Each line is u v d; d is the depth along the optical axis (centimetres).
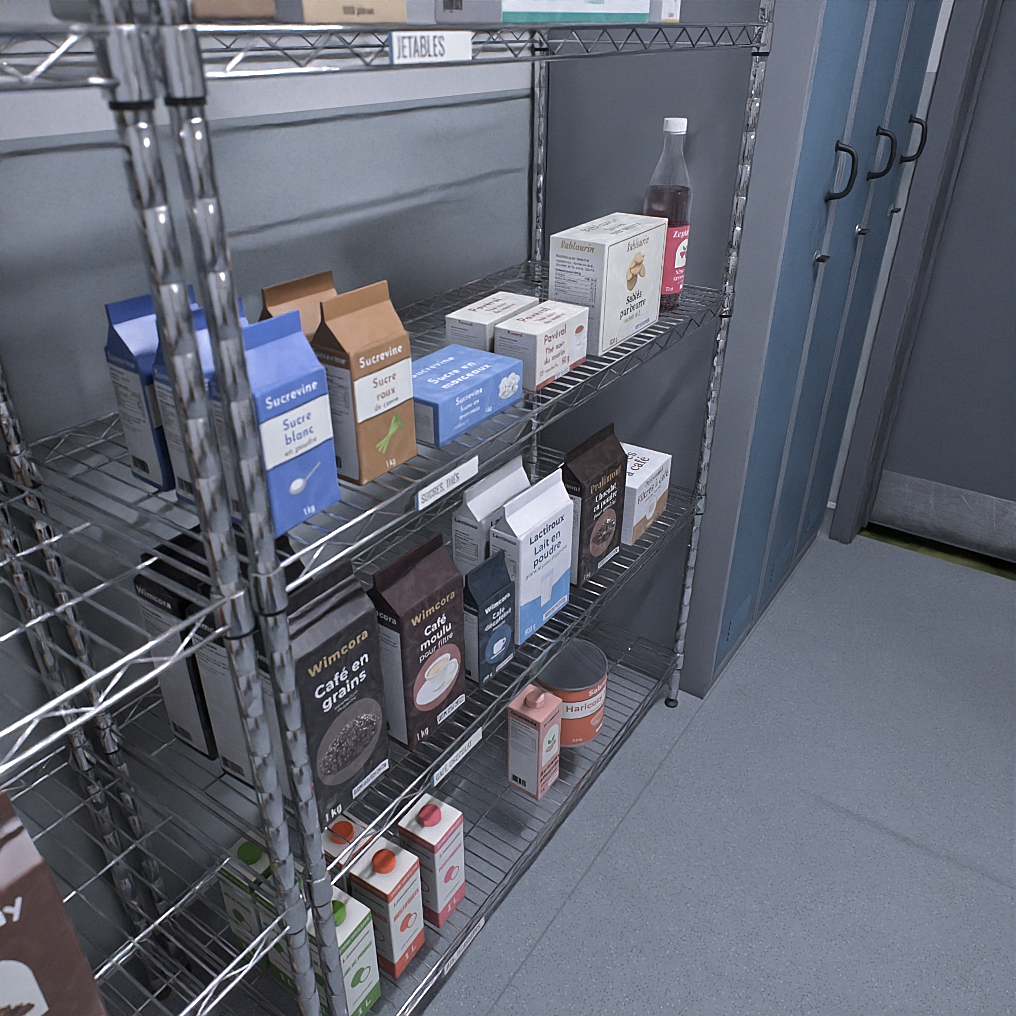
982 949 148.2
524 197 165.0
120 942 133.0
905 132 200.3
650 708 199.4
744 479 172.2
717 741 190.3
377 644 96.9
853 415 245.1
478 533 124.8
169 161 101.9
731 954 147.1
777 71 137.0
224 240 60.3
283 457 76.1
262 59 108.4
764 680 208.0
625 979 143.2
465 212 151.2
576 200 166.7
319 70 62.9
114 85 51.0
